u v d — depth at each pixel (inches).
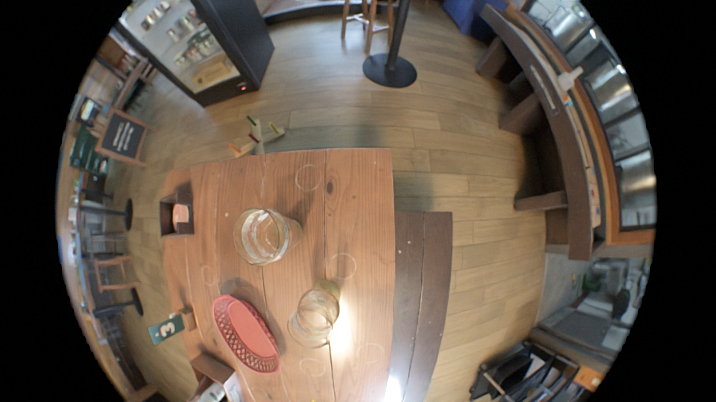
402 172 45.99
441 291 25.52
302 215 15.10
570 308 33.79
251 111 48.45
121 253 38.81
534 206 35.14
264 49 43.92
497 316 40.73
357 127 47.46
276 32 54.66
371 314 14.10
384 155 15.75
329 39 52.86
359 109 48.20
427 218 26.92
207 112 49.02
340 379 13.07
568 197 21.10
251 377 12.68
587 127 17.47
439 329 24.63
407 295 25.50
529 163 47.17
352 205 15.21
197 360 10.69
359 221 15.06
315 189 15.36
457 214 44.76
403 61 50.36
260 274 14.43
